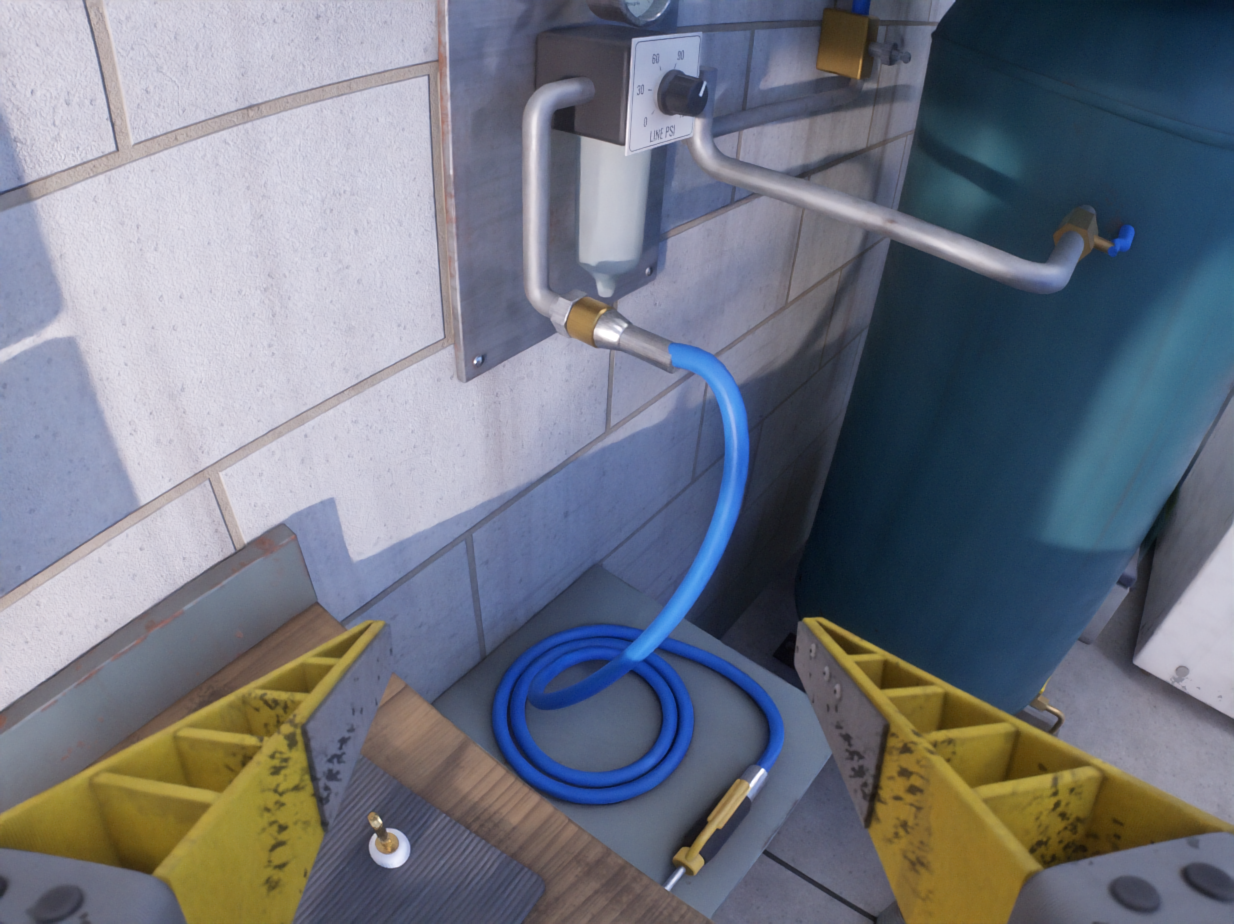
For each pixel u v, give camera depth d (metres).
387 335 0.506
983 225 0.706
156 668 0.427
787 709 0.775
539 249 0.489
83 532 0.370
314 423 0.487
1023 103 0.609
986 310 0.740
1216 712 1.417
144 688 0.424
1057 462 0.761
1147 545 0.886
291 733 0.093
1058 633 0.944
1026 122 0.615
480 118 0.463
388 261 0.476
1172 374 0.656
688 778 0.710
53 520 0.350
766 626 1.640
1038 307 0.690
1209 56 0.492
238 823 0.074
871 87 0.970
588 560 0.914
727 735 0.749
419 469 0.596
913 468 0.906
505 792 0.429
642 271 0.702
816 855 1.227
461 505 0.662
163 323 0.365
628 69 0.432
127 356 0.354
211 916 0.064
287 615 0.511
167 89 0.303
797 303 1.091
